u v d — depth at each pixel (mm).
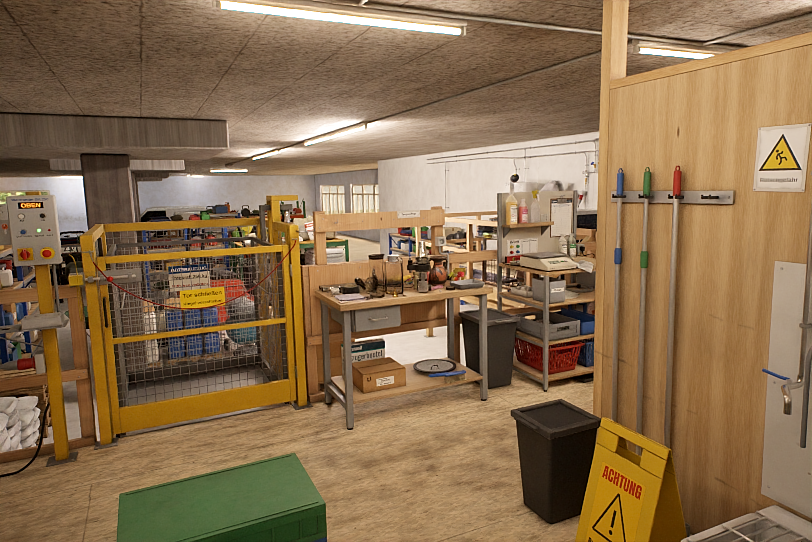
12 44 3264
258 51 3488
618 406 2721
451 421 3576
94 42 3232
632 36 3280
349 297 3506
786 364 1988
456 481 2859
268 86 4685
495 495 2725
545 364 4016
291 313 3777
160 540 1667
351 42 3311
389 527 2491
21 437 5576
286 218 4283
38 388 6467
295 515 1791
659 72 2364
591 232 6214
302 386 3857
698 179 2238
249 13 2734
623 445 2106
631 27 3148
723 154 2136
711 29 3249
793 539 1881
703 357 2281
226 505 1837
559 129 9125
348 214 3908
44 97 5081
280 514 1778
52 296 3121
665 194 2367
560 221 4667
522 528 2465
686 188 2289
